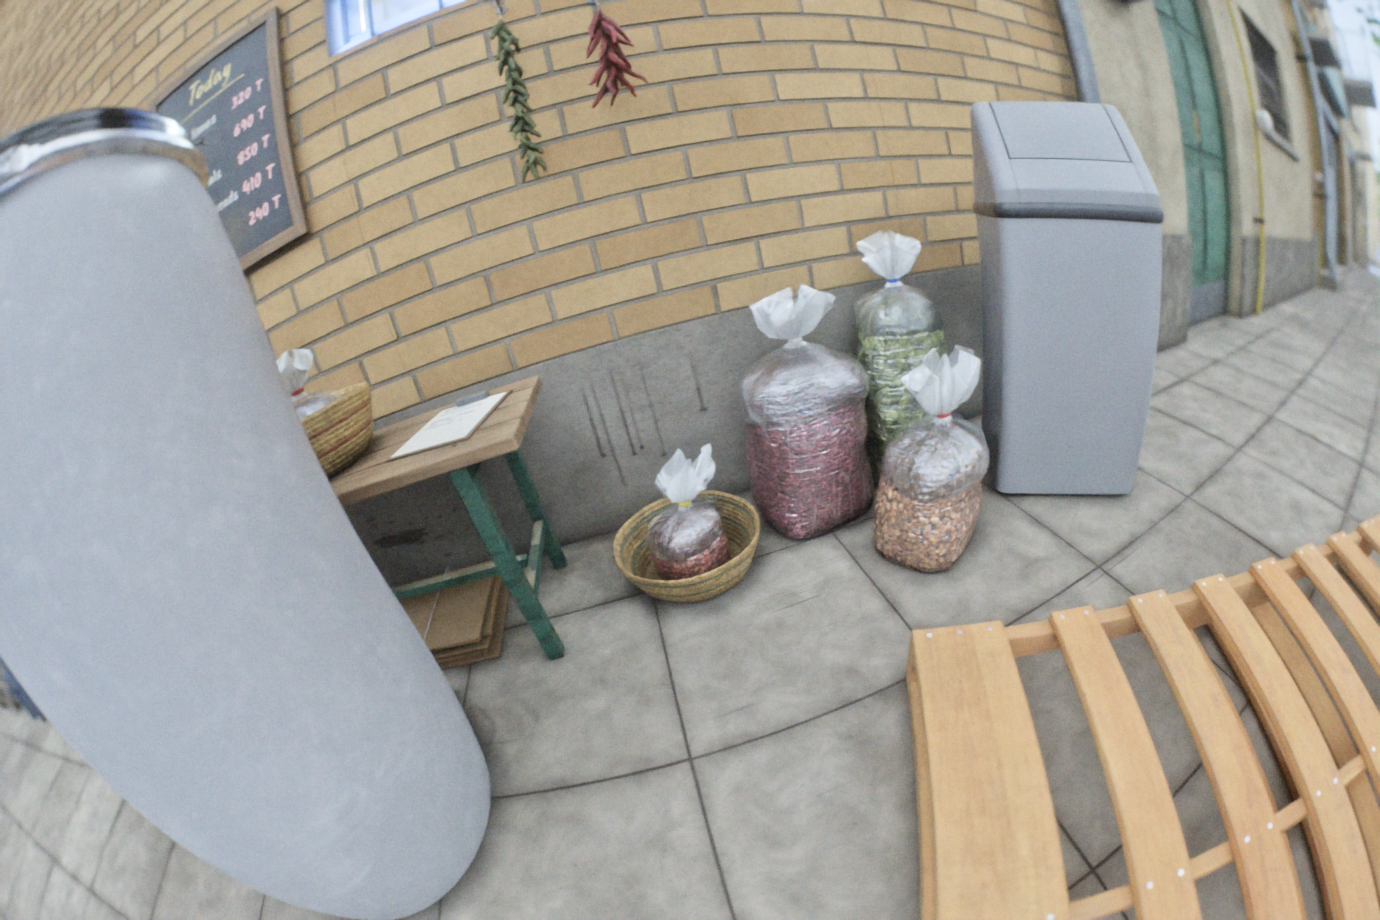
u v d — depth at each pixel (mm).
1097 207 589
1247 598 422
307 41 539
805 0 756
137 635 162
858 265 1047
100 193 120
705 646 790
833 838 447
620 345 1004
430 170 762
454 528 1078
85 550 132
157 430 198
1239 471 715
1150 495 785
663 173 879
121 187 140
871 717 593
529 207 847
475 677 799
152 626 176
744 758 582
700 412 1106
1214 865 158
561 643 833
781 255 1001
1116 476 793
